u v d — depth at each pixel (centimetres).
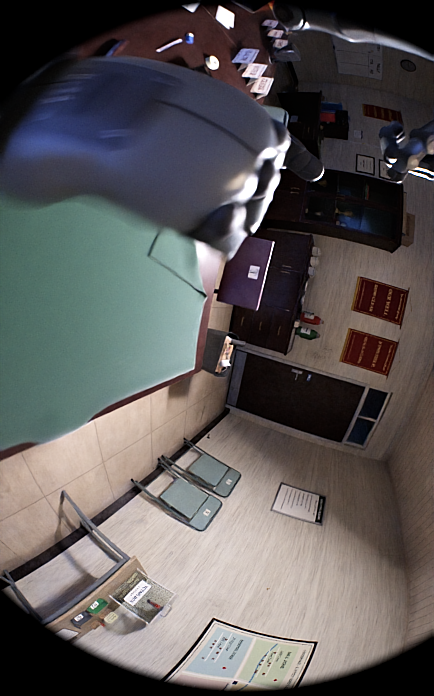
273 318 257.3
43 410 29.2
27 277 21.8
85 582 50.5
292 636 41.3
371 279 245.5
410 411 245.4
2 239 14.6
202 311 80.3
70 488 94.6
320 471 245.0
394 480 215.8
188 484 182.5
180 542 122.8
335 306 270.4
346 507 182.2
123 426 145.7
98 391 43.7
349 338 268.3
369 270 244.4
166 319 62.3
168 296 60.1
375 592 68.1
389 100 138.4
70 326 33.4
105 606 33.4
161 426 196.8
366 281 247.9
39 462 73.3
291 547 132.8
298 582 94.8
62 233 25.3
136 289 48.0
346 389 280.6
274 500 189.8
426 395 222.7
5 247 15.8
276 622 56.3
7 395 21.0
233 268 113.2
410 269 220.7
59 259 26.9
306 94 158.7
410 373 240.9
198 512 156.8
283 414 322.2
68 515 87.9
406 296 228.7
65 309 31.4
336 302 269.0
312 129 173.1
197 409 264.2
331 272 264.7
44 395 29.4
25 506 54.5
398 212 182.3
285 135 5.4
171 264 56.6
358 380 272.2
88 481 111.8
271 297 254.1
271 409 328.4
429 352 225.8
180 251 58.1
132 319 49.6
